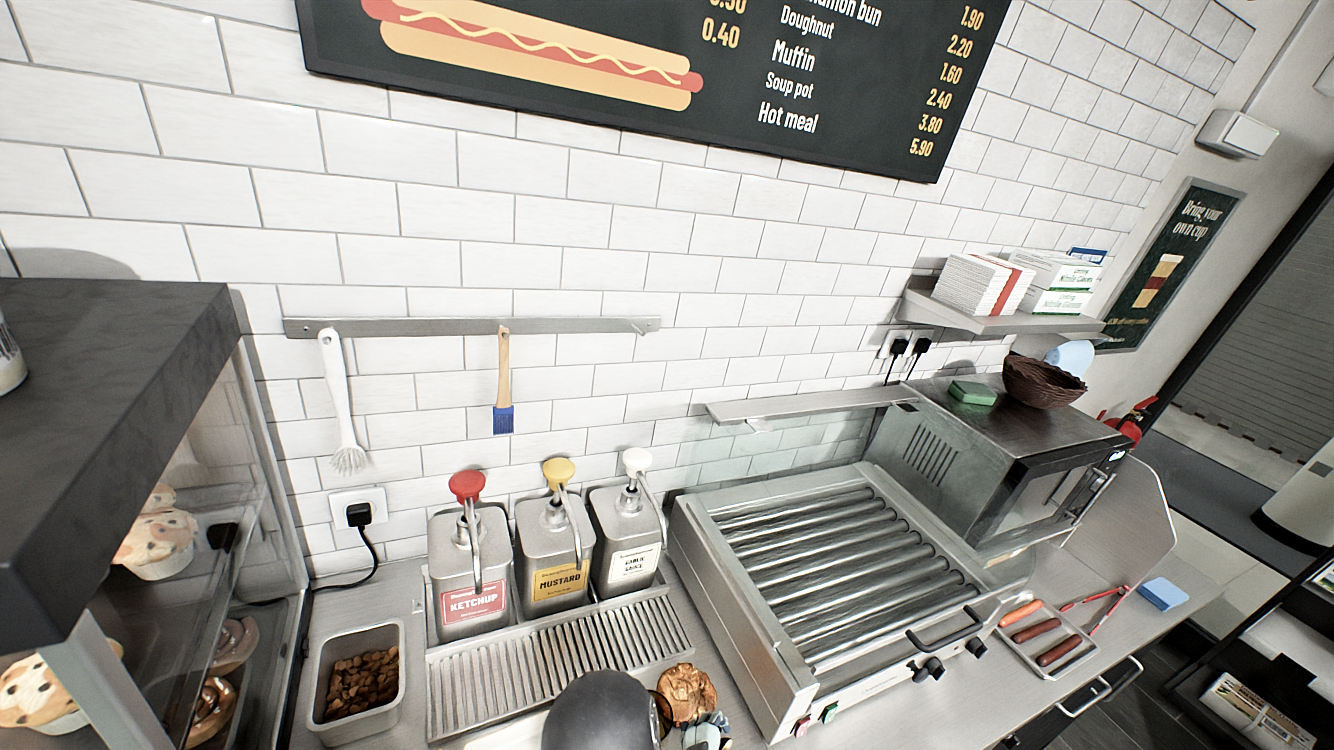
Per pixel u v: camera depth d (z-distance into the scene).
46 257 0.565
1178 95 1.281
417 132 0.650
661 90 0.732
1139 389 2.295
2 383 0.377
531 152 0.719
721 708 0.861
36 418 0.366
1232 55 1.290
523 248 0.785
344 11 0.551
